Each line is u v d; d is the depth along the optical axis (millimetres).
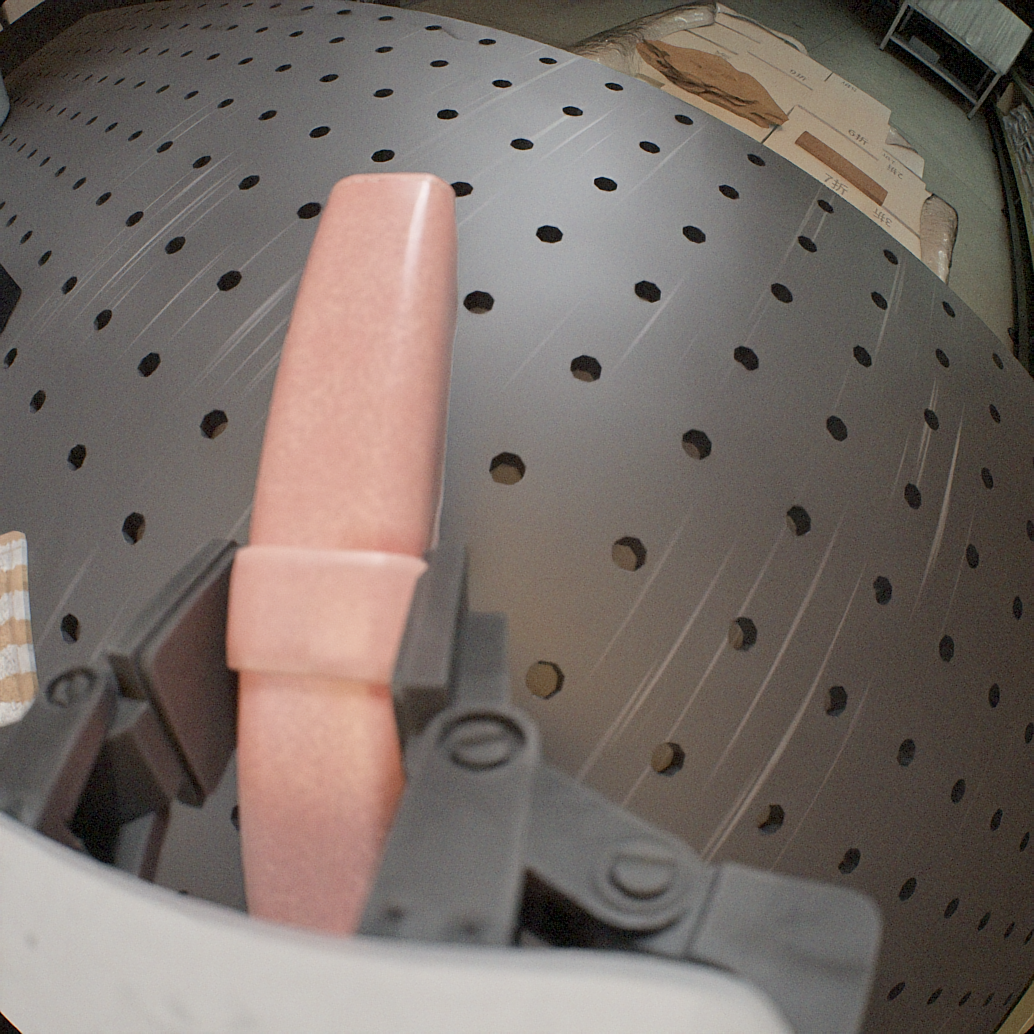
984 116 2661
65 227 216
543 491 195
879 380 229
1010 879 156
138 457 183
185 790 68
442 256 107
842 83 946
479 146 247
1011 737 182
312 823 70
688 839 164
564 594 185
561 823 50
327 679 77
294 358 93
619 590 187
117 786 55
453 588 79
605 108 269
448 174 238
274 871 67
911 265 263
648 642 183
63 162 236
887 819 168
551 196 239
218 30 297
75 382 189
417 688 60
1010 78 3458
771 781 172
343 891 68
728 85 667
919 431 223
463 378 205
